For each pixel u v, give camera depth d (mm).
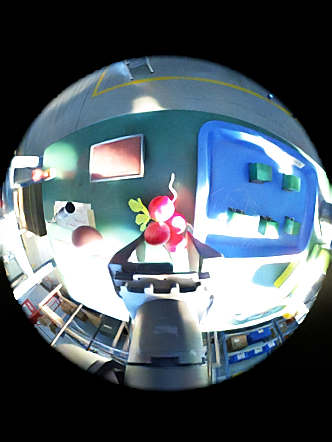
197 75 533
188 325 64
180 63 469
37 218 477
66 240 261
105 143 172
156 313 72
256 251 185
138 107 740
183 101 683
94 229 209
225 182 175
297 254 158
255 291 229
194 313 80
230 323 278
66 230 251
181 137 166
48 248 1415
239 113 636
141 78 602
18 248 186
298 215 161
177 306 79
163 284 87
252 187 169
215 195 184
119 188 203
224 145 158
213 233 201
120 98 708
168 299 85
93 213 223
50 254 1449
